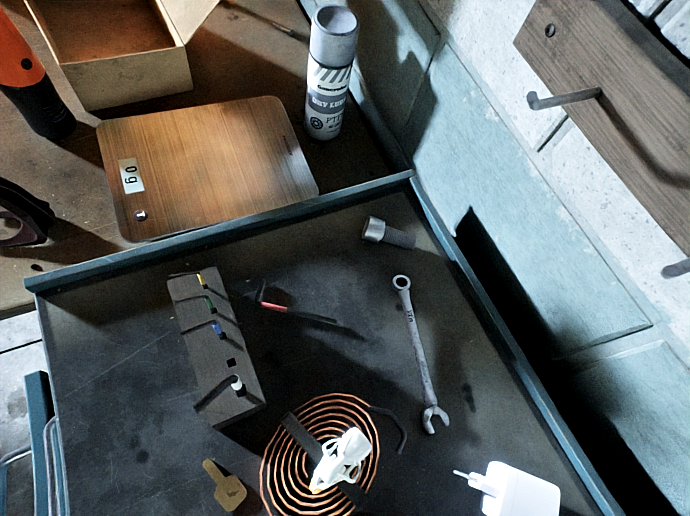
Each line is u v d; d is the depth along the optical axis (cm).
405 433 44.2
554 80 39.3
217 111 71.8
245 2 88.2
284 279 51.1
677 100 31.5
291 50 84.5
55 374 43.3
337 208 56.6
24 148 66.6
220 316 43.8
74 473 40.2
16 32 56.6
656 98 32.5
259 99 74.3
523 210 51.4
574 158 43.0
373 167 75.5
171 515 39.8
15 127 67.9
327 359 47.8
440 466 45.0
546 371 57.8
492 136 52.3
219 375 41.4
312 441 41.5
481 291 53.0
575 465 46.9
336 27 59.2
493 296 62.9
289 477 40.0
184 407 43.6
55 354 44.0
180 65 71.5
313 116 71.9
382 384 47.6
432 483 44.2
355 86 80.5
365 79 76.4
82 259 60.6
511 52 46.0
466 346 51.0
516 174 50.6
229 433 43.2
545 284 52.1
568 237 46.8
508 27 45.4
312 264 52.5
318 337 48.7
